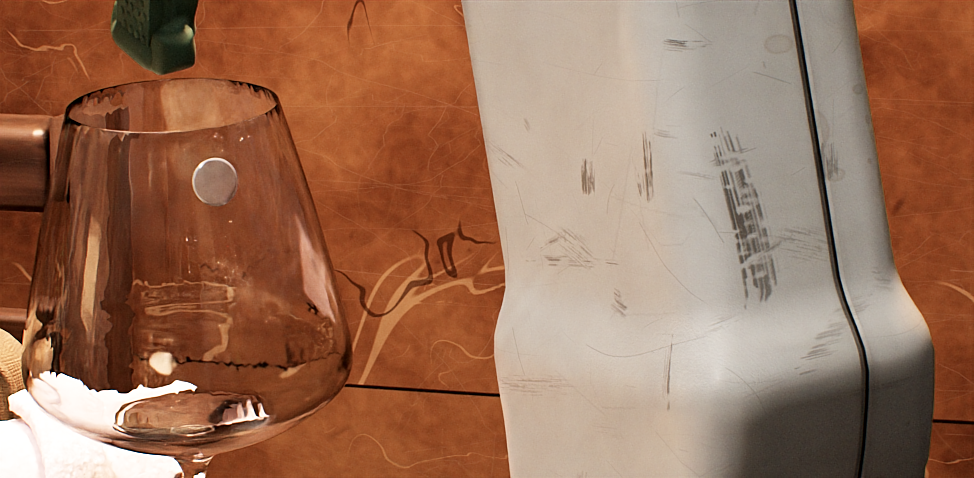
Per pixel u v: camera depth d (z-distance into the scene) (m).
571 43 0.395
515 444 0.433
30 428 0.836
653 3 0.375
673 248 0.378
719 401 0.372
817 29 0.386
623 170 0.386
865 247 0.389
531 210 0.417
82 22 1.411
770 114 0.381
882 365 0.384
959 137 1.319
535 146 0.412
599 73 0.388
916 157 1.328
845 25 0.390
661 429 0.383
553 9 0.398
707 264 0.376
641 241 0.385
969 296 1.348
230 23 1.391
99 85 1.422
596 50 0.388
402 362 1.438
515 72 0.414
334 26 1.378
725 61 0.377
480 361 1.426
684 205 0.376
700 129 0.375
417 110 1.384
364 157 1.400
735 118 0.378
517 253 0.425
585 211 0.400
